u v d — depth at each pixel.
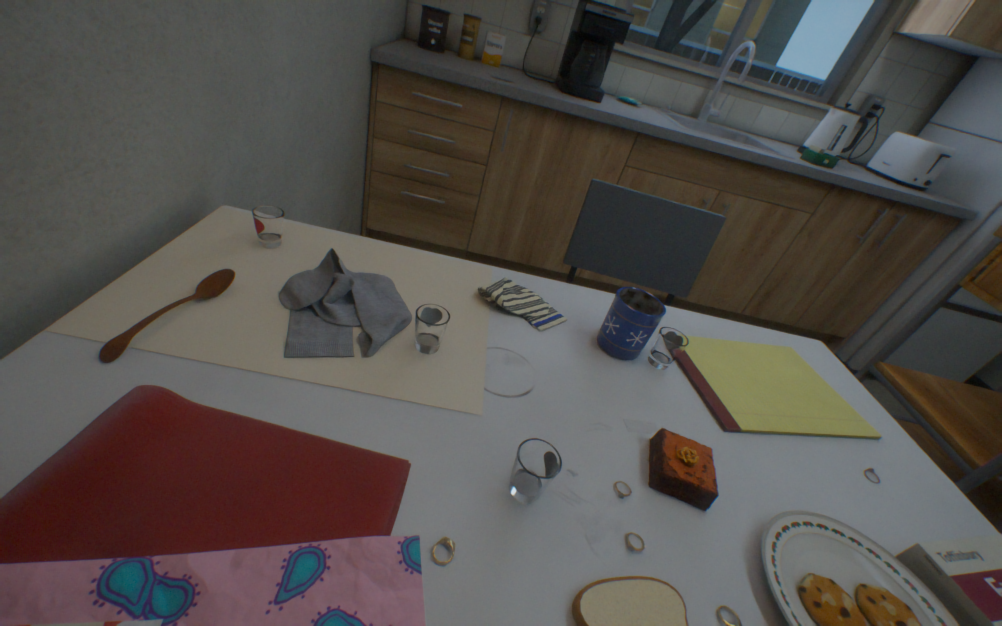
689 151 1.821
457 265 0.827
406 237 2.187
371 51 1.628
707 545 0.472
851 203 1.916
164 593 0.325
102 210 0.581
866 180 1.858
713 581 0.441
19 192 0.469
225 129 0.819
